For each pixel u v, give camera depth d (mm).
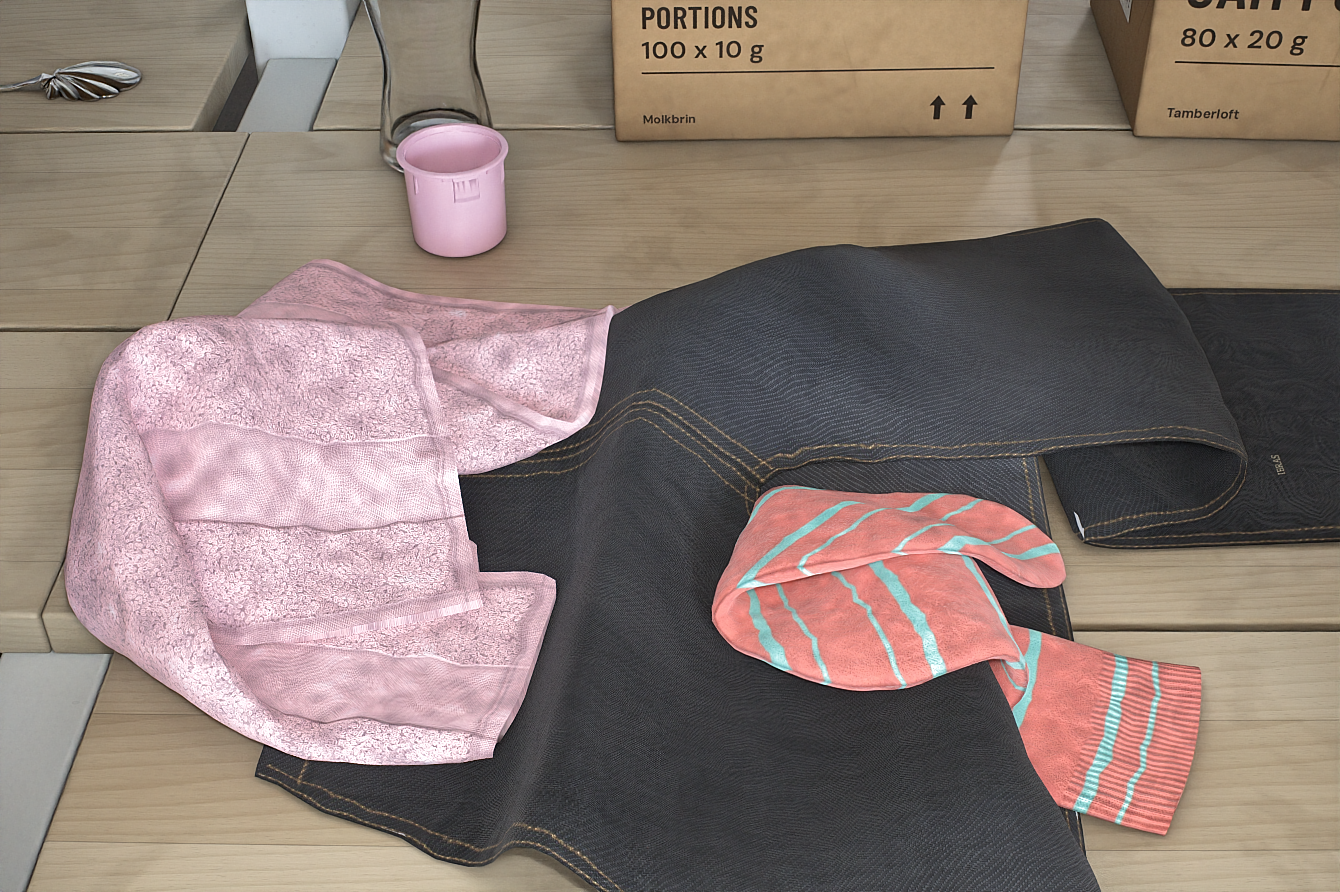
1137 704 557
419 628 583
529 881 513
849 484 644
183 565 559
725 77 846
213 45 965
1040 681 563
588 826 486
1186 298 748
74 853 522
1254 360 712
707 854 497
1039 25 973
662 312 658
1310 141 865
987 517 624
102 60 952
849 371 655
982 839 476
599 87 918
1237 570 616
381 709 549
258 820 532
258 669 570
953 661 529
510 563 618
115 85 920
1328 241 790
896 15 827
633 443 607
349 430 624
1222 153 856
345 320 716
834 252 683
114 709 569
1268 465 658
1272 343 721
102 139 880
